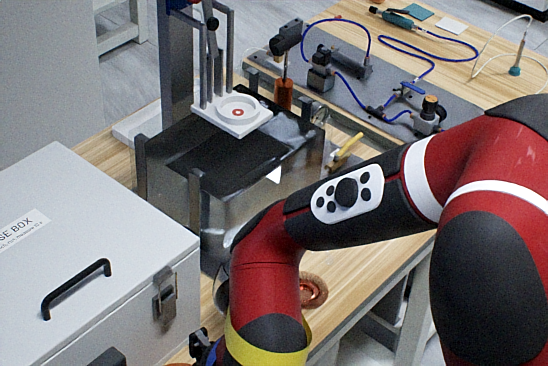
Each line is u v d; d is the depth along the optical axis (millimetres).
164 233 1327
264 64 2044
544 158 706
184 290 1364
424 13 2256
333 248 977
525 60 2125
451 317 689
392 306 2165
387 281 1607
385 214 879
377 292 1593
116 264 1275
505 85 2042
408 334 2029
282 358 983
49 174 1412
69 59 2439
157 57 3455
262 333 993
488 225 654
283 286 1024
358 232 920
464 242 659
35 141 2492
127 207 1365
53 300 1219
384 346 2409
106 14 3672
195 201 1507
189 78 1633
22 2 2213
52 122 2508
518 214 663
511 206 666
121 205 1367
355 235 927
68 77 2471
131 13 3443
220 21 3678
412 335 2020
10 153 2437
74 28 2397
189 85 1644
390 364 2185
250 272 1026
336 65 2056
